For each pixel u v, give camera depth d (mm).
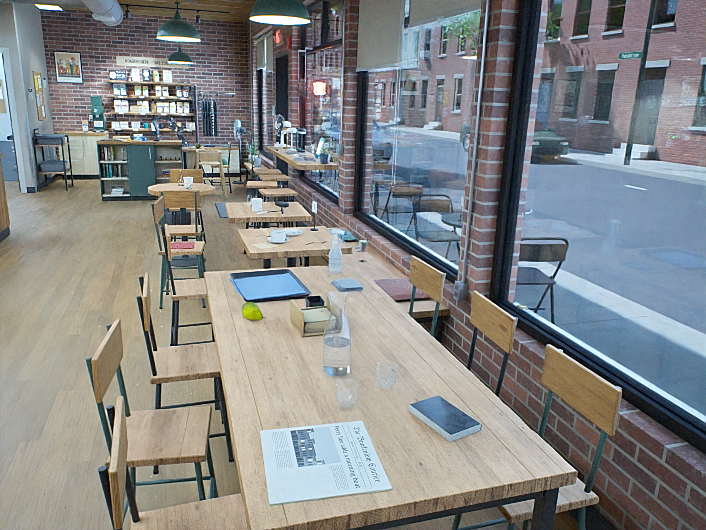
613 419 1665
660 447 1881
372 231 4759
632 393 2108
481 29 2820
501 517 2302
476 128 2871
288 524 1189
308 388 1747
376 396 1714
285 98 8531
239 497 1696
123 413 1479
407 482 1332
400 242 4246
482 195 2894
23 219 7229
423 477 1352
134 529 1558
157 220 4216
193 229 5027
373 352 2011
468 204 3038
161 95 11061
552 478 1376
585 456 2242
